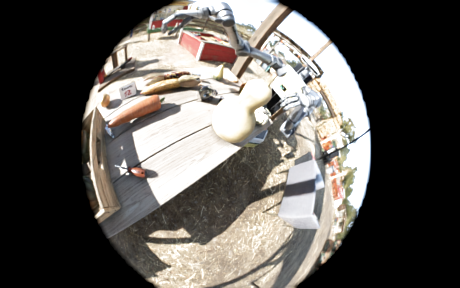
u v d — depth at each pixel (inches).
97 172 3.17
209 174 40.01
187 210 30.99
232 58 88.23
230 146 15.48
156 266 12.99
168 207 28.21
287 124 22.92
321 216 86.58
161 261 15.89
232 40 11.98
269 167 57.02
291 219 28.61
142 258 11.67
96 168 3.14
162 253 18.35
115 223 3.81
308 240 54.08
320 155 158.51
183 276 15.59
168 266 15.92
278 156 65.24
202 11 4.41
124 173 7.29
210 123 15.35
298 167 41.39
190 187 34.80
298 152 86.28
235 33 9.45
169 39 71.70
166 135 11.60
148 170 9.14
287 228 47.26
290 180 41.26
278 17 8.22
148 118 10.97
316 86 178.96
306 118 184.41
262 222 41.80
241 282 21.07
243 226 37.26
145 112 9.85
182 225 27.77
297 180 36.87
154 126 11.12
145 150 9.64
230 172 44.51
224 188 40.60
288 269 31.42
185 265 19.57
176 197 31.03
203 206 34.18
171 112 12.96
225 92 20.03
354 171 445.03
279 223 45.98
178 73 14.64
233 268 25.59
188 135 13.17
